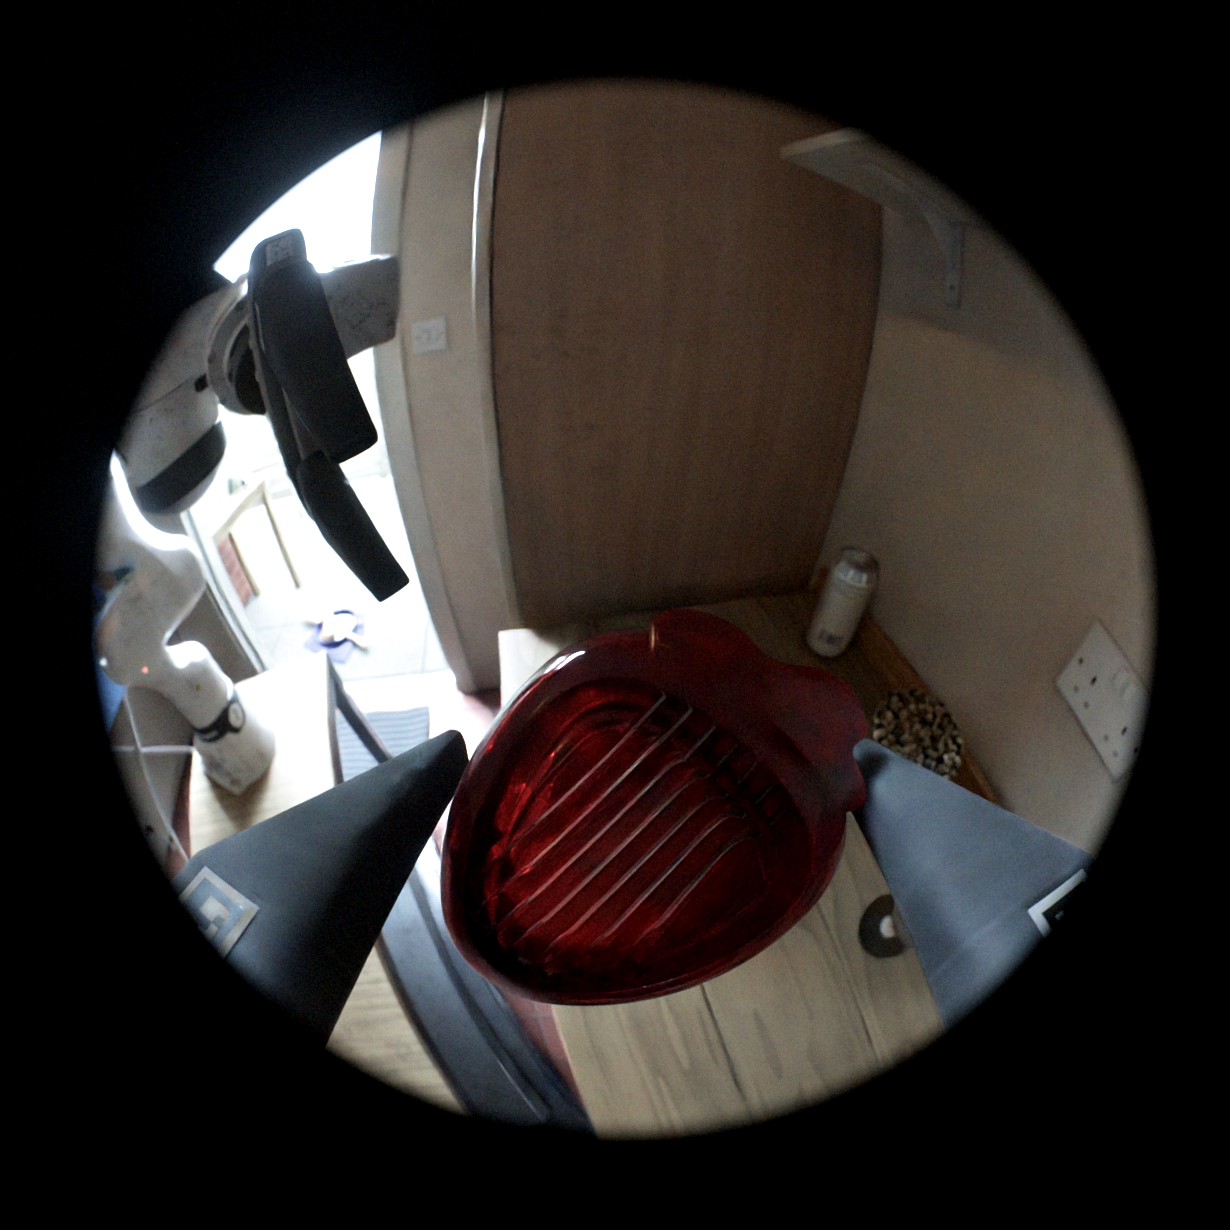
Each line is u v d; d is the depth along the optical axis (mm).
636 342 390
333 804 61
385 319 184
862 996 209
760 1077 158
